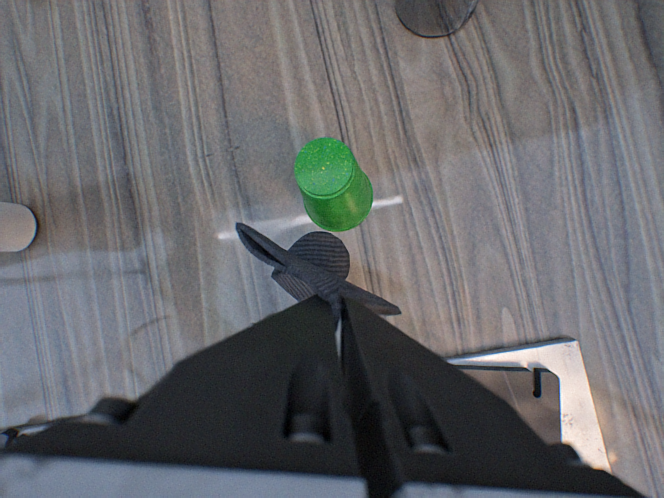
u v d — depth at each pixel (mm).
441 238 286
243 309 310
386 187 295
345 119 302
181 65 327
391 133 295
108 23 340
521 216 278
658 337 261
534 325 274
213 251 316
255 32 317
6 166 352
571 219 272
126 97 335
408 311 288
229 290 312
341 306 88
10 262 348
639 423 261
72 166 341
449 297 284
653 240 263
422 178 290
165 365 319
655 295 262
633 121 268
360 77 301
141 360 323
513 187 279
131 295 327
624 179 268
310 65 308
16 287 346
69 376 333
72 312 335
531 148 278
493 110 284
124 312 327
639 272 264
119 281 329
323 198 200
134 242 328
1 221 305
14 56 355
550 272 273
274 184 309
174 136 326
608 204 269
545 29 280
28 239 332
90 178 337
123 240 330
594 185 271
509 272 278
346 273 293
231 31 321
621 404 263
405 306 289
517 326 275
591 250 269
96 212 335
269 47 315
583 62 275
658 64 267
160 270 323
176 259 321
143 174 329
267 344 56
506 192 280
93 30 343
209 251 316
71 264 337
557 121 276
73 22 346
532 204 277
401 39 297
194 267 318
